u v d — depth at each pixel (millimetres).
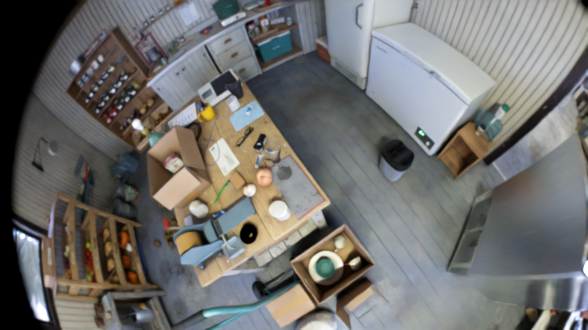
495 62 999
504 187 1134
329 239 1370
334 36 1706
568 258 336
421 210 1650
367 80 1874
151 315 1219
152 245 1668
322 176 1803
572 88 437
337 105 2067
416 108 1537
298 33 2134
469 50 1147
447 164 1703
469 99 1004
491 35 848
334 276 1361
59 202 625
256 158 942
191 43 1482
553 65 503
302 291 1283
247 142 978
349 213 1682
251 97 1091
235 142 985
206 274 770
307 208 842
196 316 406
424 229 1595
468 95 1005
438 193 1688
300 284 1316
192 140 844
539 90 761
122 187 1671
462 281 1345
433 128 1504
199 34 1555
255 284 1374
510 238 832
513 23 586
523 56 716
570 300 346
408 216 1641
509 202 996
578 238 311
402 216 1645
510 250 783
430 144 1659
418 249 1545
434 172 1756
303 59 2409
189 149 782
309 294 1333
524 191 859
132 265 1427
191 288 1516
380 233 1612
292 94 2170
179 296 1485
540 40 474
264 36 1905
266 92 2219
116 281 1028
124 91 1313
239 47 1804
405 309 1392
